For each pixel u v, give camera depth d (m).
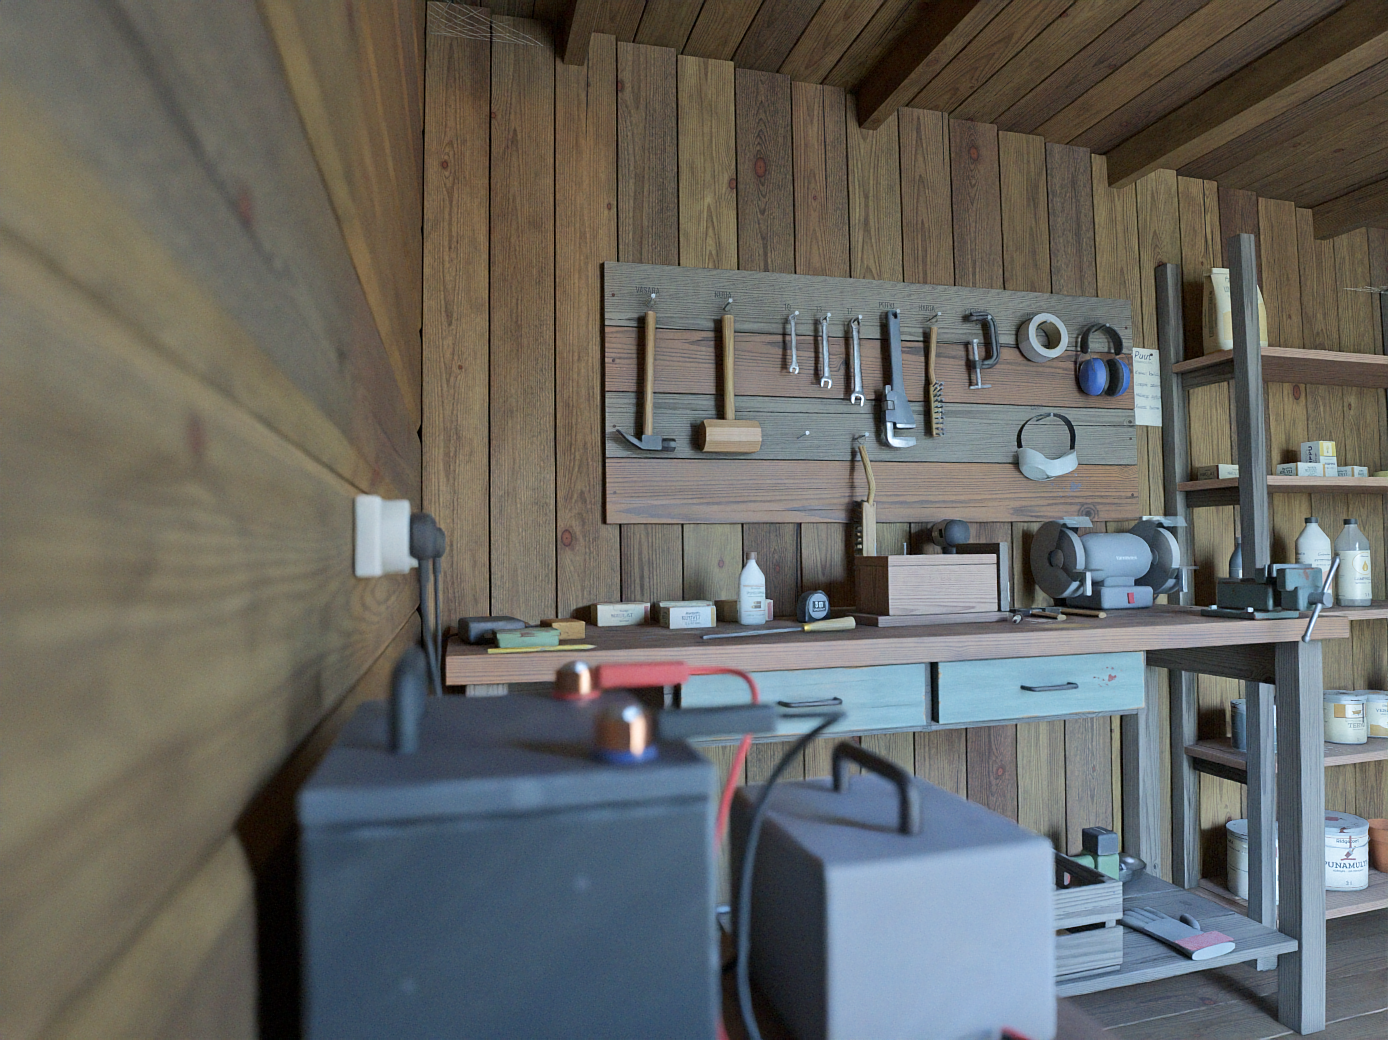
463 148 2.052
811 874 0.489
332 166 0.646
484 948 0.379
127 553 0.239
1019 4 1.905
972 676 1.659
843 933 0.474
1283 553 2.598
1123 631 1.726
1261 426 2.214
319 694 0.567
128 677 0.239
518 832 0.385
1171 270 2.475
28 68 0.181
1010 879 0.500
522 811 0.390
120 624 0.233
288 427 0.513
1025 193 2.424
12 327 0.175
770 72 2.251
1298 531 2.616
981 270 2.379
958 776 2.300
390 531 0.755
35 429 0.185
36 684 0.185
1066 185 2.459
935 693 1.651
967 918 0.493
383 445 1.049
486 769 0.401
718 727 0.432
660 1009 0.397
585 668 0.603
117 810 0.229
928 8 1.951
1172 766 2.457
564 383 2.088
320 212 0.576
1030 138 2.437
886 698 1.613
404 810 0.374
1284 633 1.827
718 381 2.160
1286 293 2.644
